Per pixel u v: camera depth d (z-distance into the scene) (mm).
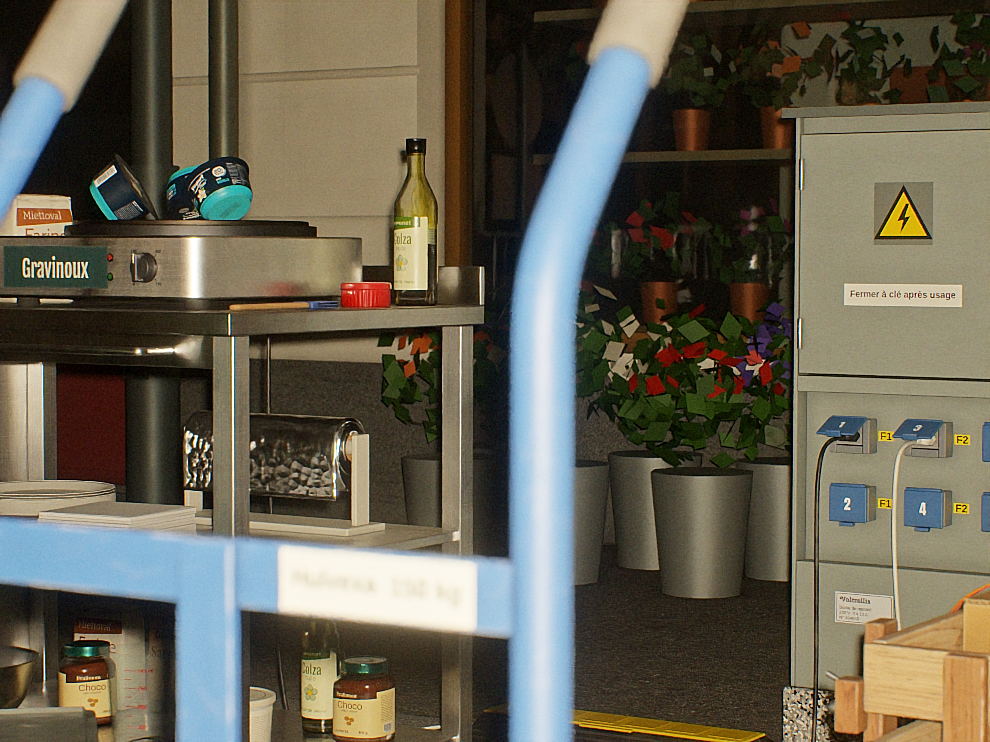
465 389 3523
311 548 1010
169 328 3071
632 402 5701
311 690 3555
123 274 3229
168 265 3185
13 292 3342
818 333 3768
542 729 945
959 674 2125
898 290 3691
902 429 3660
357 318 3258
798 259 3783
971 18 6660
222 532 3065
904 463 3736
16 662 3663
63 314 3171
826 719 3777
